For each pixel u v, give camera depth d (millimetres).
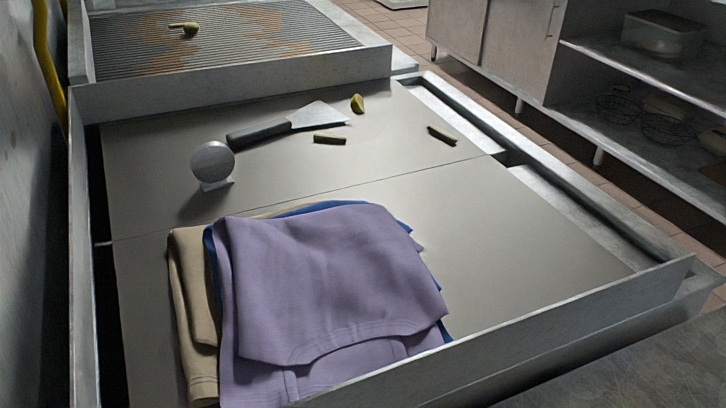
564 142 2757
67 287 619
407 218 703
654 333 621
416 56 3744
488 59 3073
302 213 664
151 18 1388
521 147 869
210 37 1277
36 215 555
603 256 650
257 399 464
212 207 713
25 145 583
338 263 590
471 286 602
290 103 985
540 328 494
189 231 634
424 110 974
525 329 483
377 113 959
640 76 2170
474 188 766
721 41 2507
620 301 535
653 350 561
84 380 440
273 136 879
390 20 4428
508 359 501
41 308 487
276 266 577
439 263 632
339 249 608
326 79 1041
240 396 465
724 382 530
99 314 555
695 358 553
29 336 431
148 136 870
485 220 704
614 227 735
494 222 701
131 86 894
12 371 373
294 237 620
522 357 511
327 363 503
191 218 693
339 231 627
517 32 2797
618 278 618
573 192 782
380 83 1071
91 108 886
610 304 529
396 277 571
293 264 587
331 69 1034
